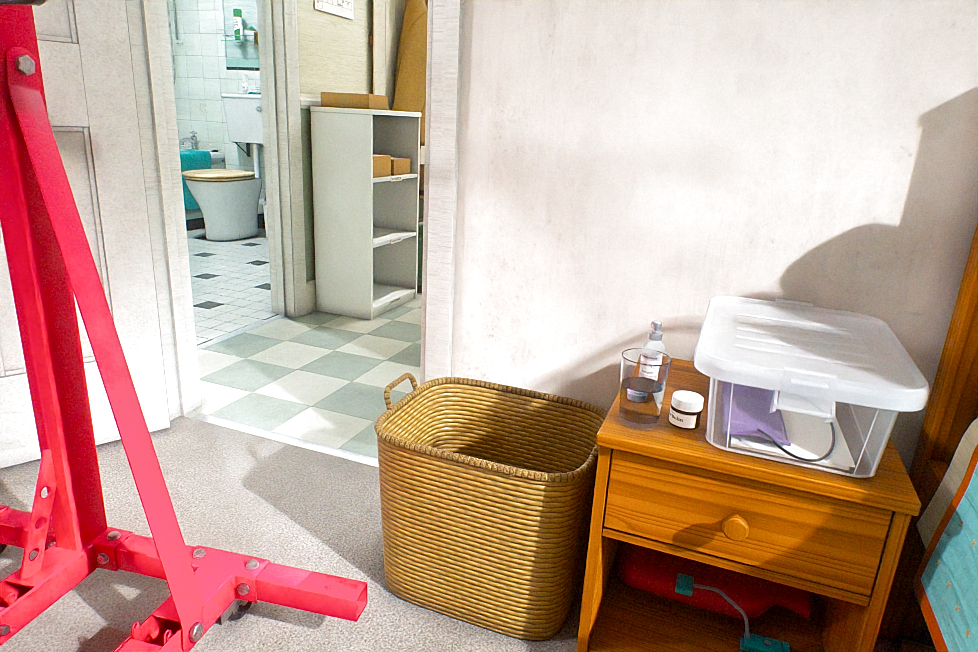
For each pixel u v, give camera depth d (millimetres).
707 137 1167
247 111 4523
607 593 1185
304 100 2698
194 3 4666
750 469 865
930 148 1050
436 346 1472
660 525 947
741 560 915
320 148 2769
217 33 4663
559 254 1324
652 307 1283
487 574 1135
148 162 1686
